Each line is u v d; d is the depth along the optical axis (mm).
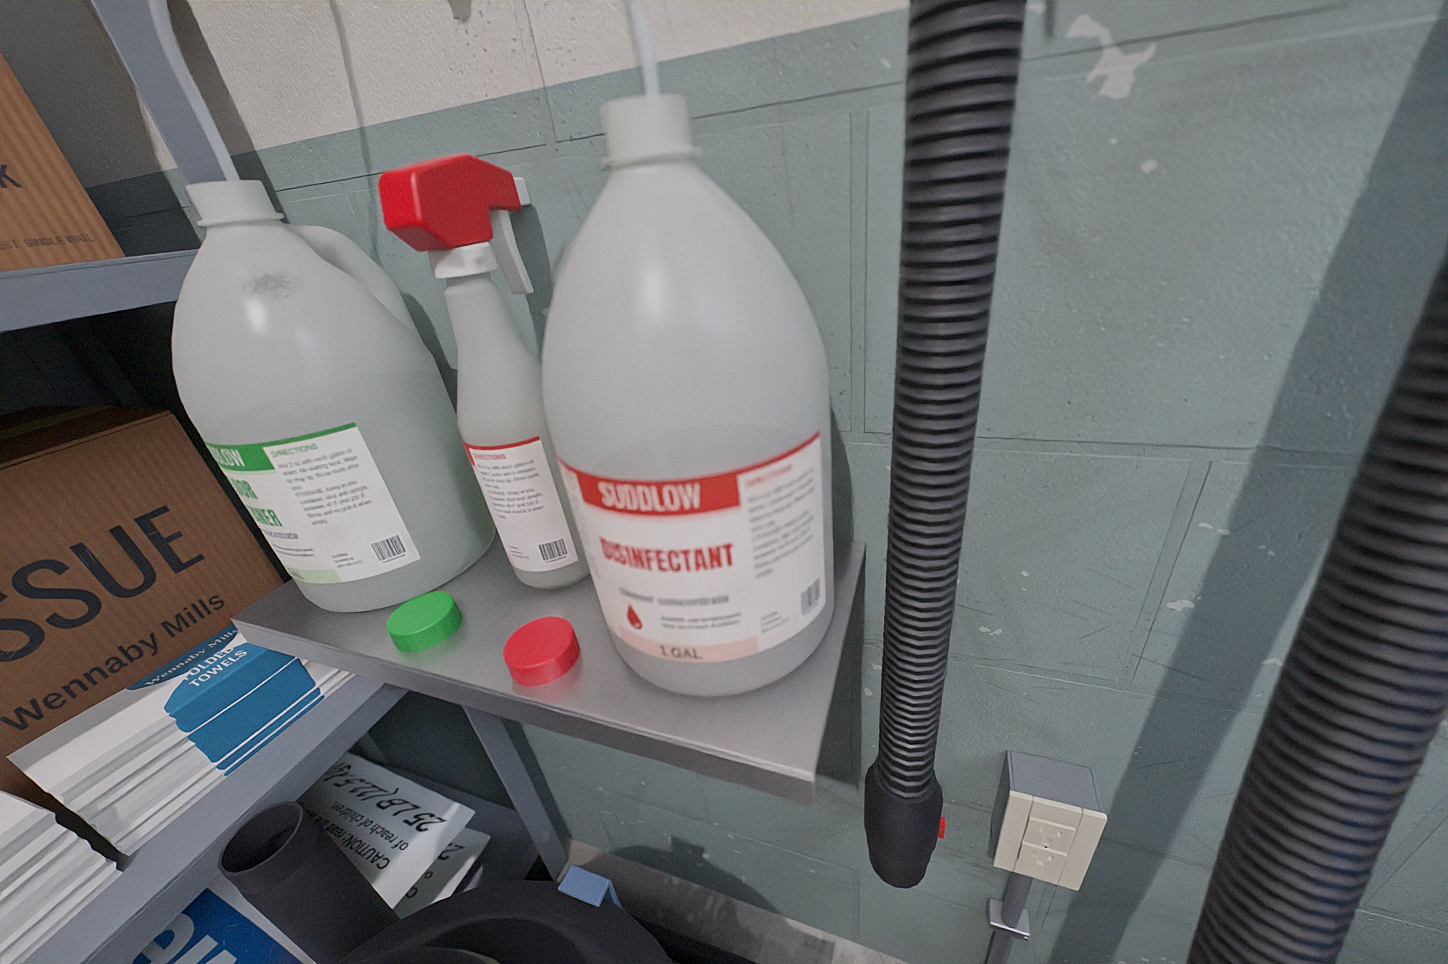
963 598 421
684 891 850
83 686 486
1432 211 238
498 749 735
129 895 409
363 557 388
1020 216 289
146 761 439
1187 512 334
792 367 239
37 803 465
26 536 449
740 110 309
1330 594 220
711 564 258
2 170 382
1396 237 245
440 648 370
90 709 461
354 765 828
